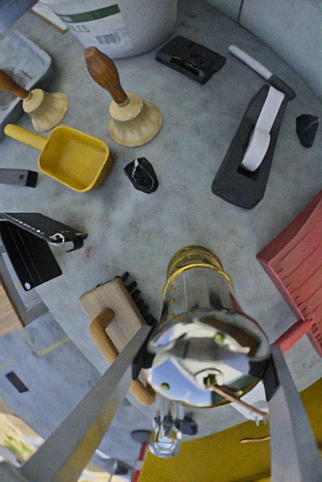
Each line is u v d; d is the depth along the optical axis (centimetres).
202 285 13.4
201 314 8.7
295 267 25.7
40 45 27.6
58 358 137.1
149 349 9.1
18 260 23.5
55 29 26.6
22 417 167.2
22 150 30.3
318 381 31.9
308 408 27.3
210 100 25.2
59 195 30.0
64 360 136.3
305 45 15.9
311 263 25.2
